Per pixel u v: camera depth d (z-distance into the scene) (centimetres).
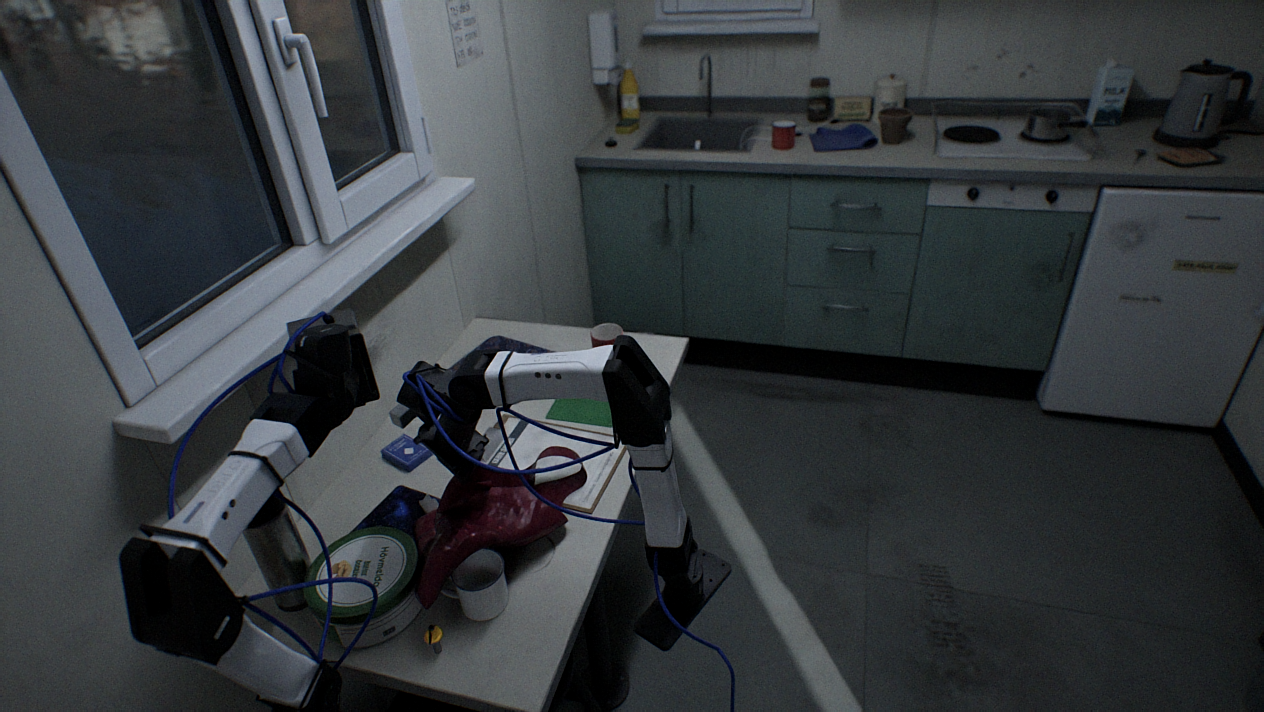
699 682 190.9
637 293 293.5
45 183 91.6
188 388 109.3
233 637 79.7
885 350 275.3
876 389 289.0
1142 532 221.5
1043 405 264.3
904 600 207.3
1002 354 262.9
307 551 125.4
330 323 103.0
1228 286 225.7
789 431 271.6
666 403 102.6
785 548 225.9
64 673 101.0
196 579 74.1
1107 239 228.5
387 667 115.1
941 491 241.2
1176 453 248.3
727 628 203.8
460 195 172.7
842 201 250.4
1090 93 262.5
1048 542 220.8
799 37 280.1
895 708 181.6
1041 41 258.4
